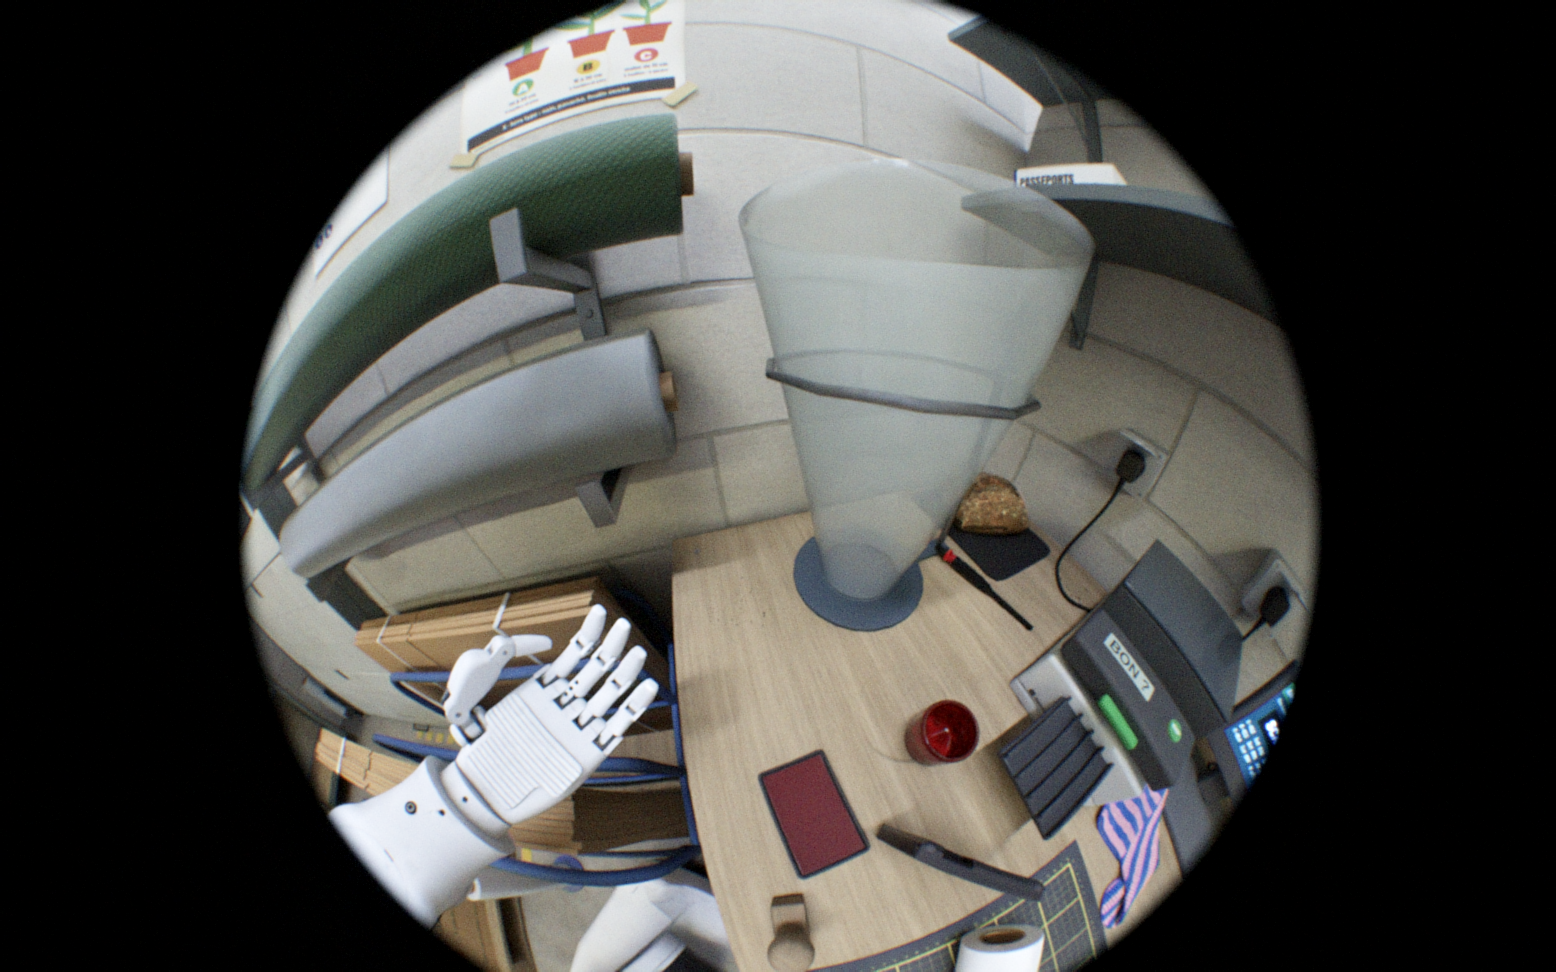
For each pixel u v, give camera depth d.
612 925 0.204
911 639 0.326
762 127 0.165
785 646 0.331
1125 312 0.200
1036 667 0.221
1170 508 0.215
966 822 0.159
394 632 0.265
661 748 0.773
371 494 0.141
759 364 0.375
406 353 0.171
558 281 0.164
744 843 0.168
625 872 0.168
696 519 0.512
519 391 0.186
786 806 0.189
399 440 0.150
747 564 0.437
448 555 0.370
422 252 0.068
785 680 0.297
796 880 0.140
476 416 0.176
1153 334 0.171
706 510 0.506
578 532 0.450
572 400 0.201
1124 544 0.304
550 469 0.231
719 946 0.228
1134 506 0.280
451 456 0.175
